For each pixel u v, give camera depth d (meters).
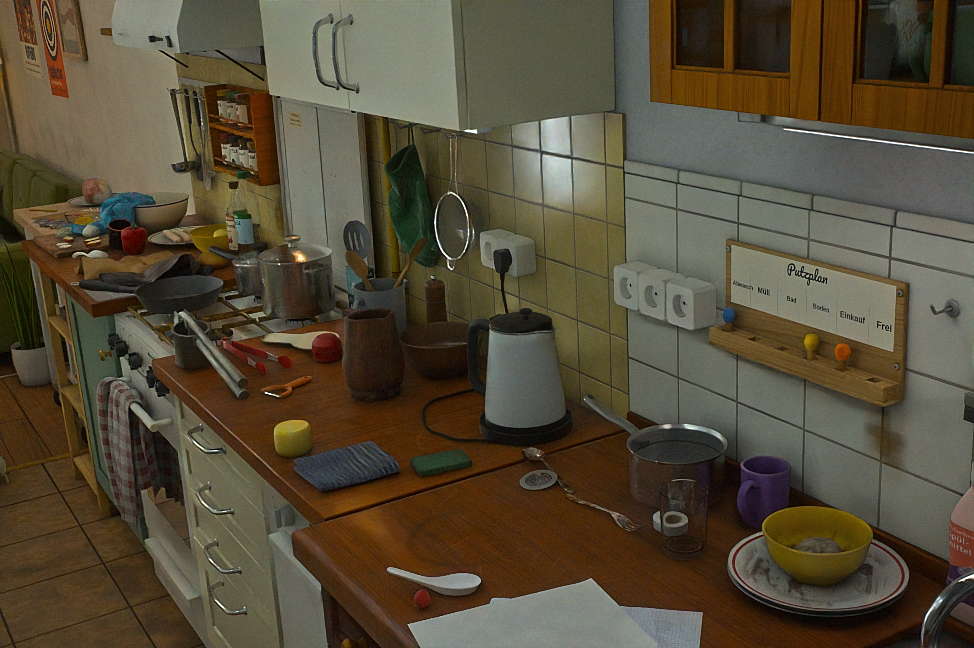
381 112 2.219
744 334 1.899
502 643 1.589
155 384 2.940
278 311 3.111
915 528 1.702
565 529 1.895
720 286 1.963
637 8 2.020
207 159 4.254
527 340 2.190
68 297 3.863
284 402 2.517
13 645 3.403
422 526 1.933
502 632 1.616
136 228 3.919
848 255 1.707
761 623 1.605
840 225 1.709
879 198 1.649
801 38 1.313
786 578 1.687
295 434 2.222
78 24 5.503
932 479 1.657
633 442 2.011
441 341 2.715
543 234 2.406
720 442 1.988
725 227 1.923
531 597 1.699
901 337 1.642
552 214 2.362
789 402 1.875
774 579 1.686
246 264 3.332
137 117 5.003
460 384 2.561
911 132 1.278
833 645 1.547
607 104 2.116
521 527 1.910
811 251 1.769
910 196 1.603
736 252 1.898
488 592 1.722
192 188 4.489
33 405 5.293
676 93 1.513
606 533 1.874
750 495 1.847
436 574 1.781
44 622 3.509
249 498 2.499
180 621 3.468
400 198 2.786
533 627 1.622
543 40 2.018
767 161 1.824
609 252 2.219
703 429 2.025
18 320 5.472
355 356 2.462
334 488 2.075
